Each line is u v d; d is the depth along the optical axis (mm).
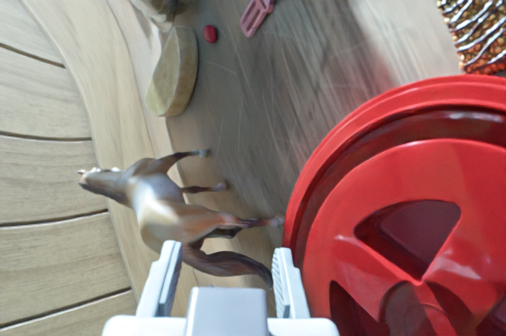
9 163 415
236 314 140
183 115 457
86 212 458
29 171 423
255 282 434
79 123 477
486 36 193
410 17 238
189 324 130
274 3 314
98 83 493
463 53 208
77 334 410
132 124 521
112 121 497
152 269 203
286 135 342
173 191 320
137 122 528
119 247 476
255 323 139
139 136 525
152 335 146
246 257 326
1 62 451
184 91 416
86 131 482
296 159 341
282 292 216
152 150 536
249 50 349
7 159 416
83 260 440
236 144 396
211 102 410
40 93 459
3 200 401
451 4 201
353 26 268
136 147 518
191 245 311
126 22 525
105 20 531
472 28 199
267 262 409
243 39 351
